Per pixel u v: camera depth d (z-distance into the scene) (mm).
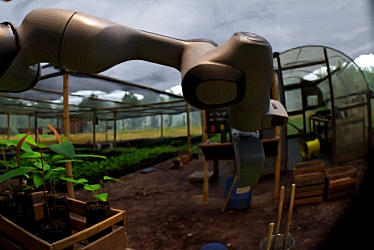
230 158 2919
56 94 6555
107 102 8457
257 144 396
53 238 493
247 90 369
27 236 491
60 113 12983
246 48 347
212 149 3098
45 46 397
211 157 3085
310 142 3995
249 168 369
